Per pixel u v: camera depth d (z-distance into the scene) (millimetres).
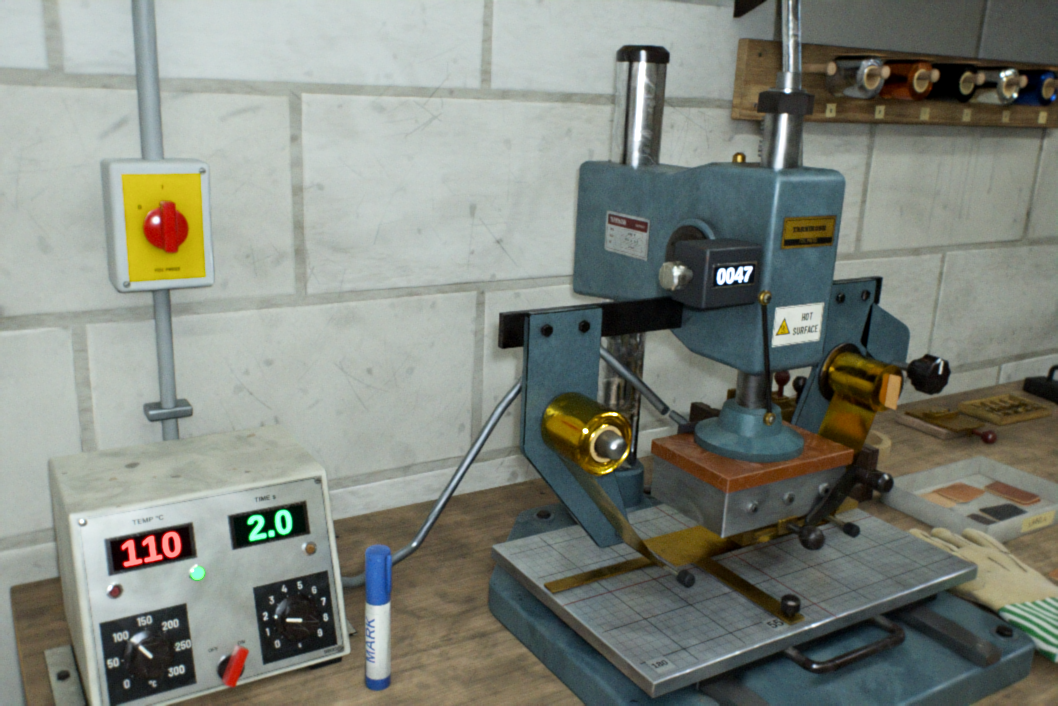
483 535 1106
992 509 1224
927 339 1662
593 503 876
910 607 887
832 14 1351
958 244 1640
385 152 1055
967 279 1679
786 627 802
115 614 752
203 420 1025
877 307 1018
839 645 851
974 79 1391
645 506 1076
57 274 914
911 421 1533
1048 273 1809
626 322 852
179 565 779
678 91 1245
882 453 1374
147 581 766
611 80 1186
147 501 773
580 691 810
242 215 992
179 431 1014
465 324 1166
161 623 768
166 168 886
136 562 761
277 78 975
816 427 1016
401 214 1083
